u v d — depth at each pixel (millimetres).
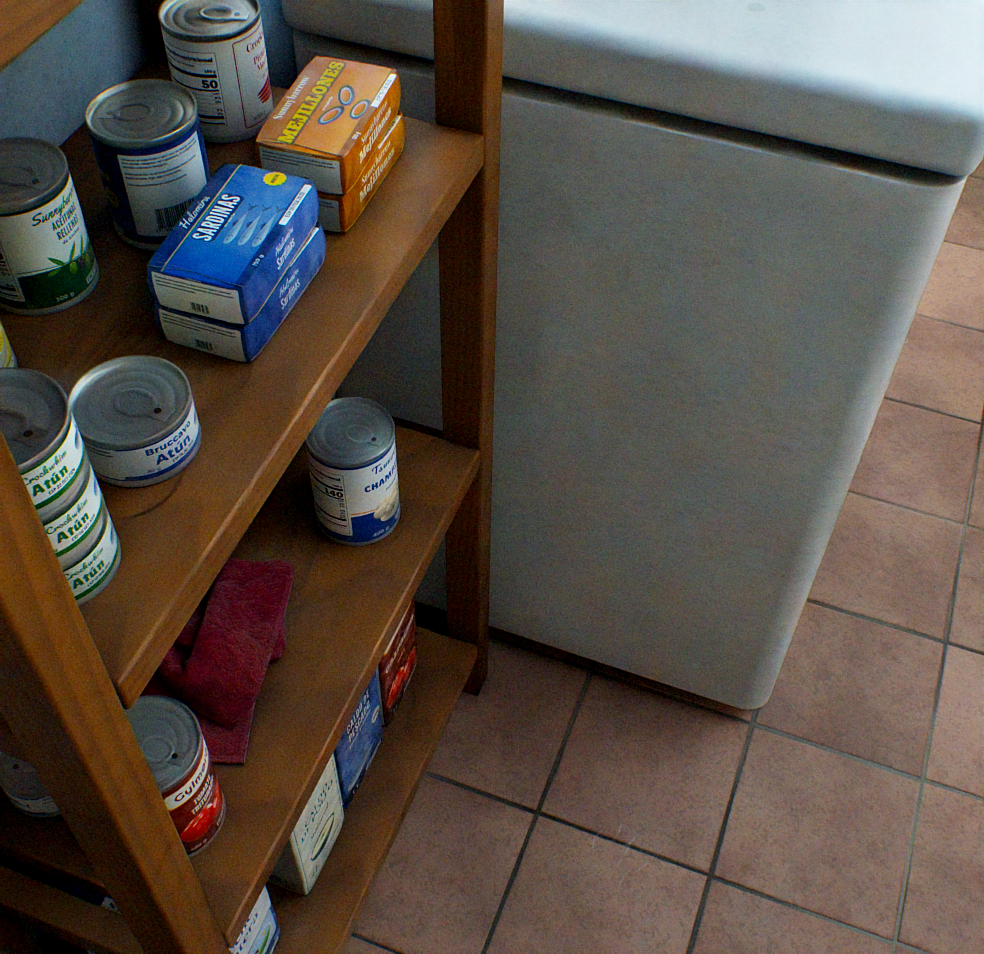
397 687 1308
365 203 812
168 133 727
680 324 1034
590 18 877
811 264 941
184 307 700
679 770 1429
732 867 1354
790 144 891
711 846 1370
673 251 980
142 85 765
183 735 823
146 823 657
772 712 1479
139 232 775
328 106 786
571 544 1318
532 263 1045
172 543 635
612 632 1413
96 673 556
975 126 814
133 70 924
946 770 1432
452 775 1423
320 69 814
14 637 487
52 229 708
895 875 1350
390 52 966
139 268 774
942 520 1672
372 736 1267
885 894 1336
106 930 871
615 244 997
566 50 884
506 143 963
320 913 1196
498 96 875
